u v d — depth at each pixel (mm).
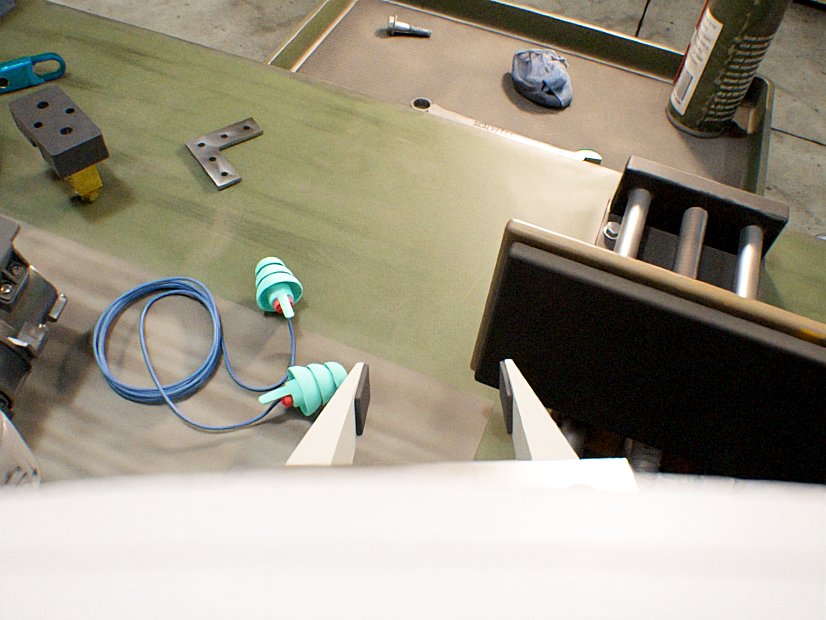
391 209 547
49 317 424
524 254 313
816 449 330
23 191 534
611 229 534
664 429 364
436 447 430
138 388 427
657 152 685
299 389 421
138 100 607
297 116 606
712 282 518
